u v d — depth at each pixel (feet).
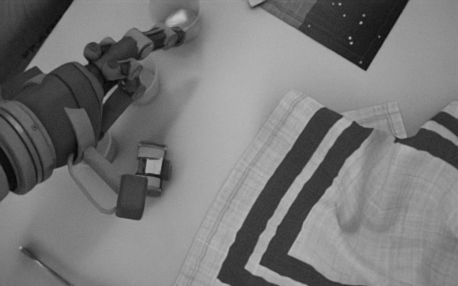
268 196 1.919
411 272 1.786
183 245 1.914
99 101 1.516
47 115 1.452
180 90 1.986
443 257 1.859
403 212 1.874
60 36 2.034
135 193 1.484
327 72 1.971
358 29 1.984
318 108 1.851
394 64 1.965
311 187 1.916
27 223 1.948
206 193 1.934
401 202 1.853
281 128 1.914
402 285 1.753
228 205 1.921
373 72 1.964
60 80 1.470
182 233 1.920
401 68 1.962
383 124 1.934
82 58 2.019
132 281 1.905
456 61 1.957
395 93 1.951
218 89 1.981
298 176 1.923
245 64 1.988
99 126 1.555
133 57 1.579
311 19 1.996
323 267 1.827
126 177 1.501
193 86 1.986
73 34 2.033
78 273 1.917
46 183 1.964
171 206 1.934
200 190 1.936
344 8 1.997
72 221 1.942
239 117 1.964
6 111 1.438
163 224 1.927
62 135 1.474
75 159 1.575
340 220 1.863
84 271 1.917
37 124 1.444
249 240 1.902
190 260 1.902
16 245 1.939
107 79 1.549
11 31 2.072
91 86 1.497
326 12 1.997
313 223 1.865
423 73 1.956
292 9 2.004
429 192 1.842
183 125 1.969
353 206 1.824
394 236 1.881
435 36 1.972
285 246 1.888
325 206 1.867
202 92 1.982
